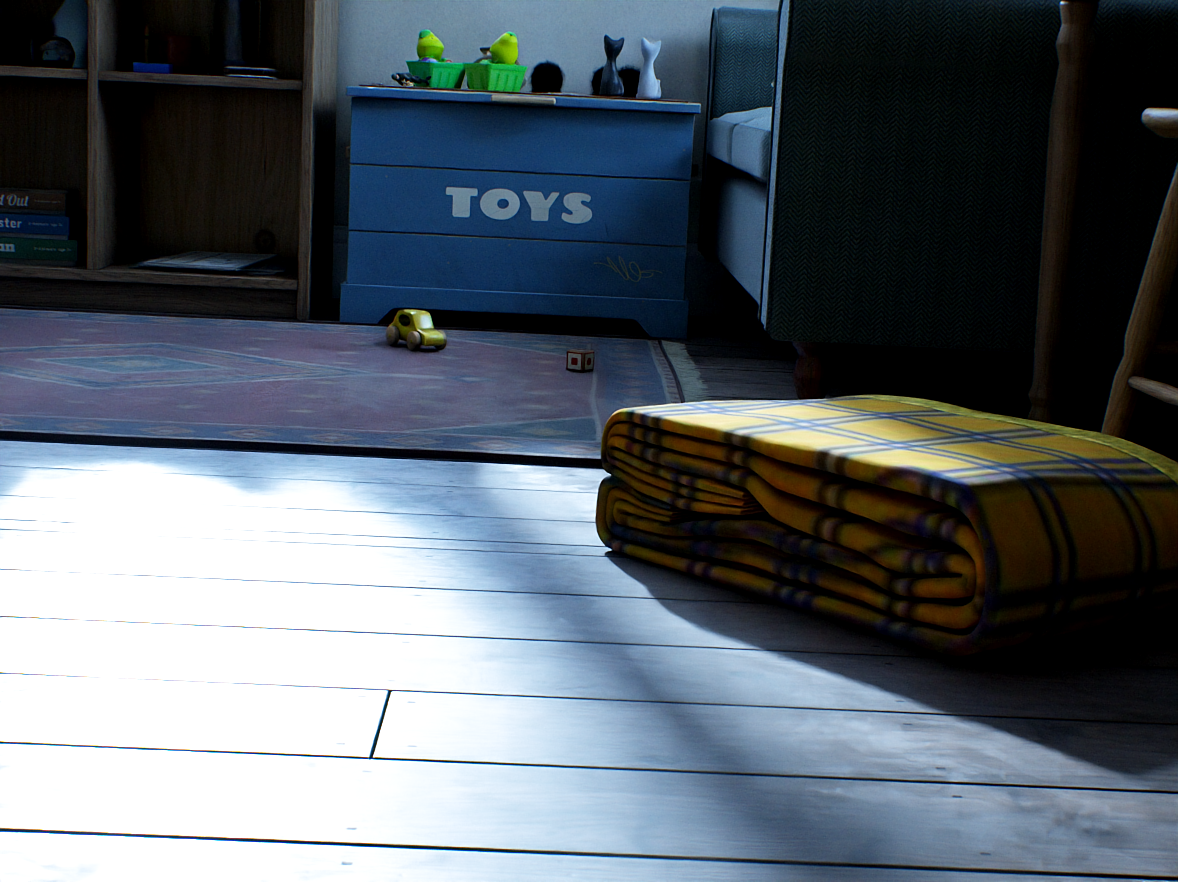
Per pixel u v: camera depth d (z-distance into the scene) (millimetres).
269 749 1360
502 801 1284
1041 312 2605
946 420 1970
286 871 1155
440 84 3907
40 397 2695
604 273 3732
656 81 3739
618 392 2993
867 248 2701
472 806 1272
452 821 1245
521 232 3716
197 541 1947
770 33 3882
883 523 1714
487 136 3682
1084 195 2691
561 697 1511
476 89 3793
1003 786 1366
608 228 3717
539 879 1162
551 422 2701
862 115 2668
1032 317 2721
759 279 3042
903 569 1698
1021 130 2675
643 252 3726
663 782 1334
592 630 1700
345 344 3381
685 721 1466
